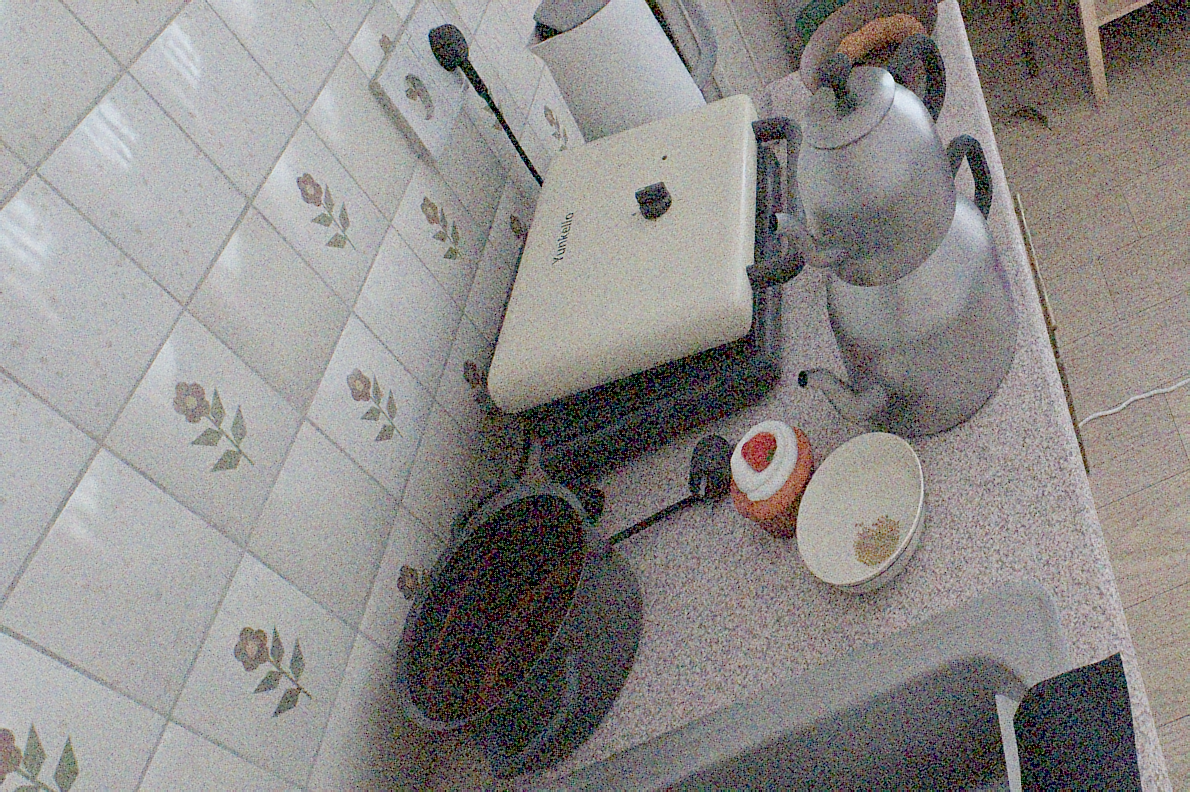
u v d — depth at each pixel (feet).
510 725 1.977
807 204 2.047
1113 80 8.216
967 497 2.206
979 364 2.265
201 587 1.777
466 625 2.275
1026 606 1.971
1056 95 8.356
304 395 2.141
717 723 2.038
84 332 1.683
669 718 2.100
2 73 1.658
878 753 2.096
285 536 1.992
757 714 2.022
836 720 1.986
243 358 2.007
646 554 2.427
